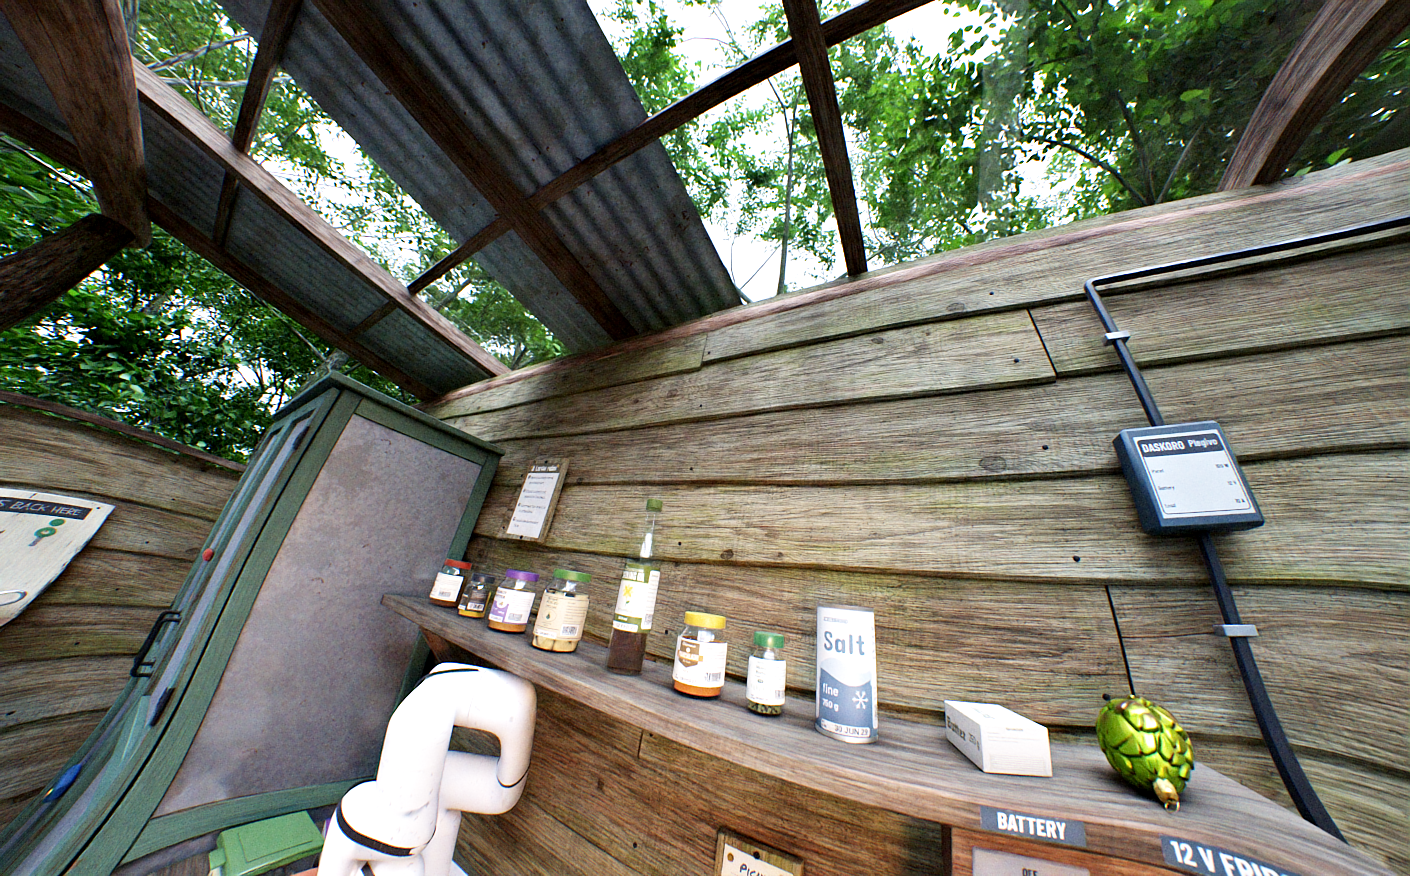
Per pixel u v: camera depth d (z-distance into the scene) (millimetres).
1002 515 496
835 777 276
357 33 568
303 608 684
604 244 1048
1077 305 575
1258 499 353
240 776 528
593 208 943
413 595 888
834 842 406
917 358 674
